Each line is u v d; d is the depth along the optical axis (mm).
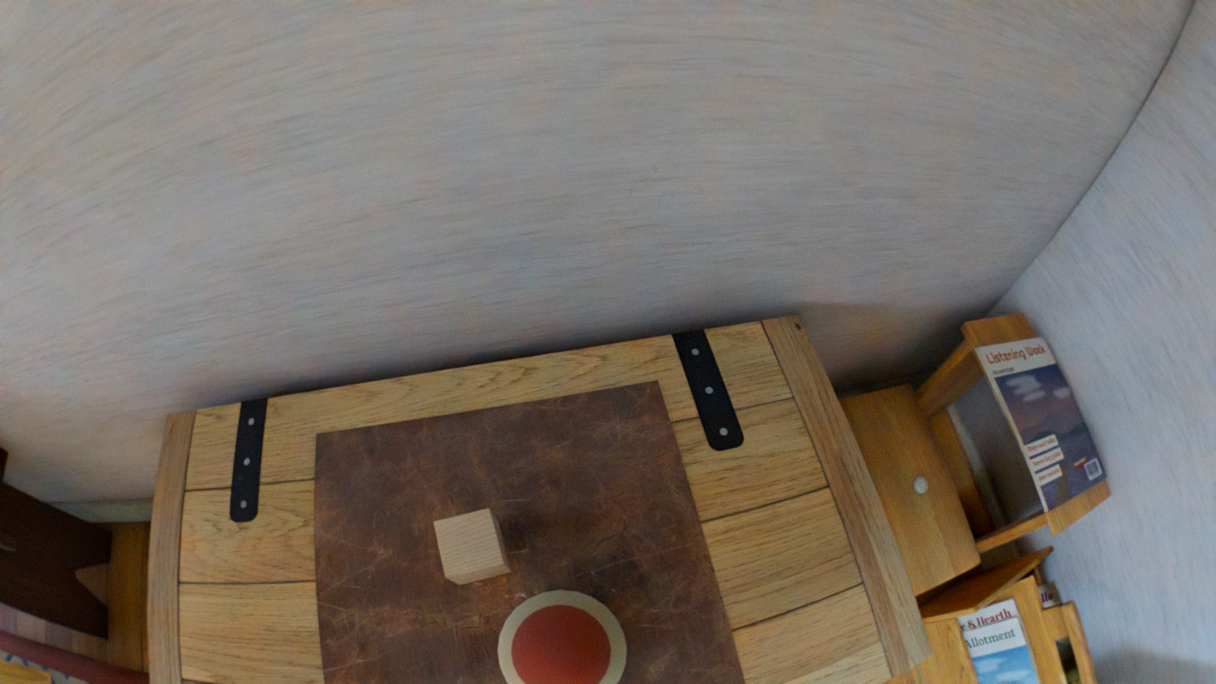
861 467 485
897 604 402
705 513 456
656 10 284
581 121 351
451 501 450
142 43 187
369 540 421
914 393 851
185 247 335
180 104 237
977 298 759
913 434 803
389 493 449
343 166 330
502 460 476
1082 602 566
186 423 468
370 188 354
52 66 156
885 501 733
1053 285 650
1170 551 389
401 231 399
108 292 335
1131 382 499
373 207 370
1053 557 659
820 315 676
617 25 289
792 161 424
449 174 364
